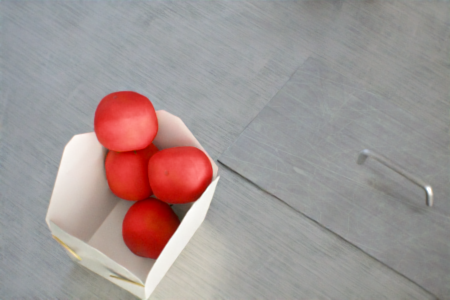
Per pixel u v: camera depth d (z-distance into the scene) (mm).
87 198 1089
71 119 1209
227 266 1103
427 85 1232
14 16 1296
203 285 1091
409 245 1110
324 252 1111
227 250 1114
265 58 1256
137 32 1280
